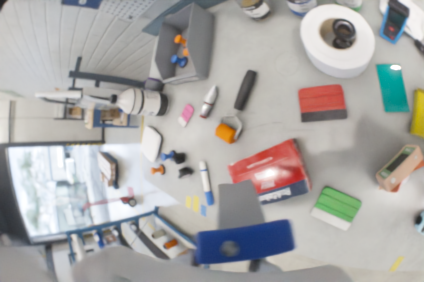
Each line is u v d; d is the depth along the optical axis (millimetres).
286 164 280
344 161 242
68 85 1604
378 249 154
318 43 220
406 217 121
